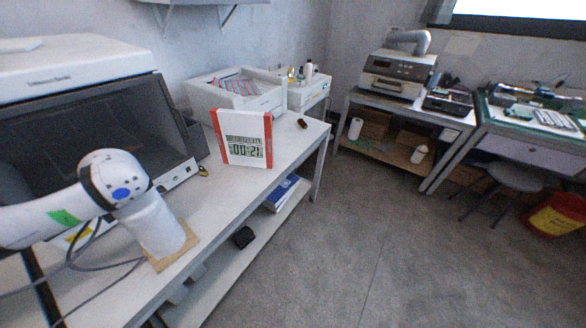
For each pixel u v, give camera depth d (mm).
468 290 1156
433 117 1345
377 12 1817
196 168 771
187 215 646
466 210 1597
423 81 1371
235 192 726
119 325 431
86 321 435
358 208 1578
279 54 1617
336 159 2045
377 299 1106
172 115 600
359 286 1152
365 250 1317
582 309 1105
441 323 1034
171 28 906
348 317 1040
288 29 1585
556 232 1368
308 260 1256
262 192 734
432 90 1457
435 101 1361
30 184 603
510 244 1385
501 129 1176
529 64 1471
